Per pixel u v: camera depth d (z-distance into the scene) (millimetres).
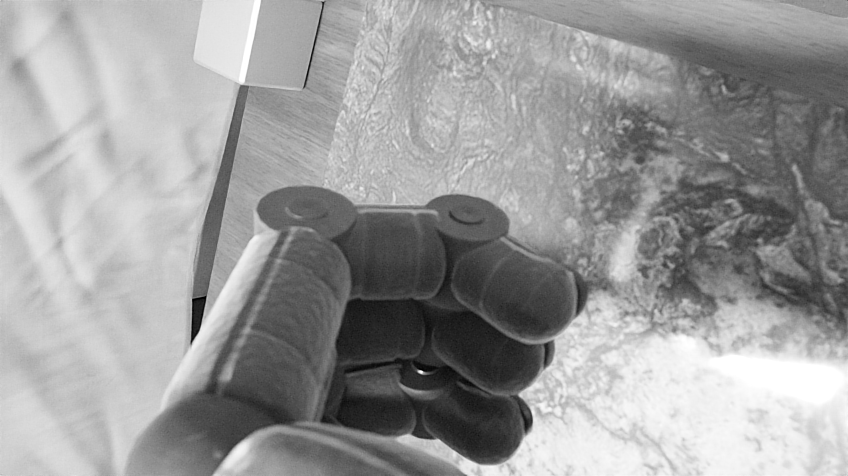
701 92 194
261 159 317
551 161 226
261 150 316
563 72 220
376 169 273
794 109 180
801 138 180
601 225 217
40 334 300
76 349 315
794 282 185
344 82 280
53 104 256
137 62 274
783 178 184
